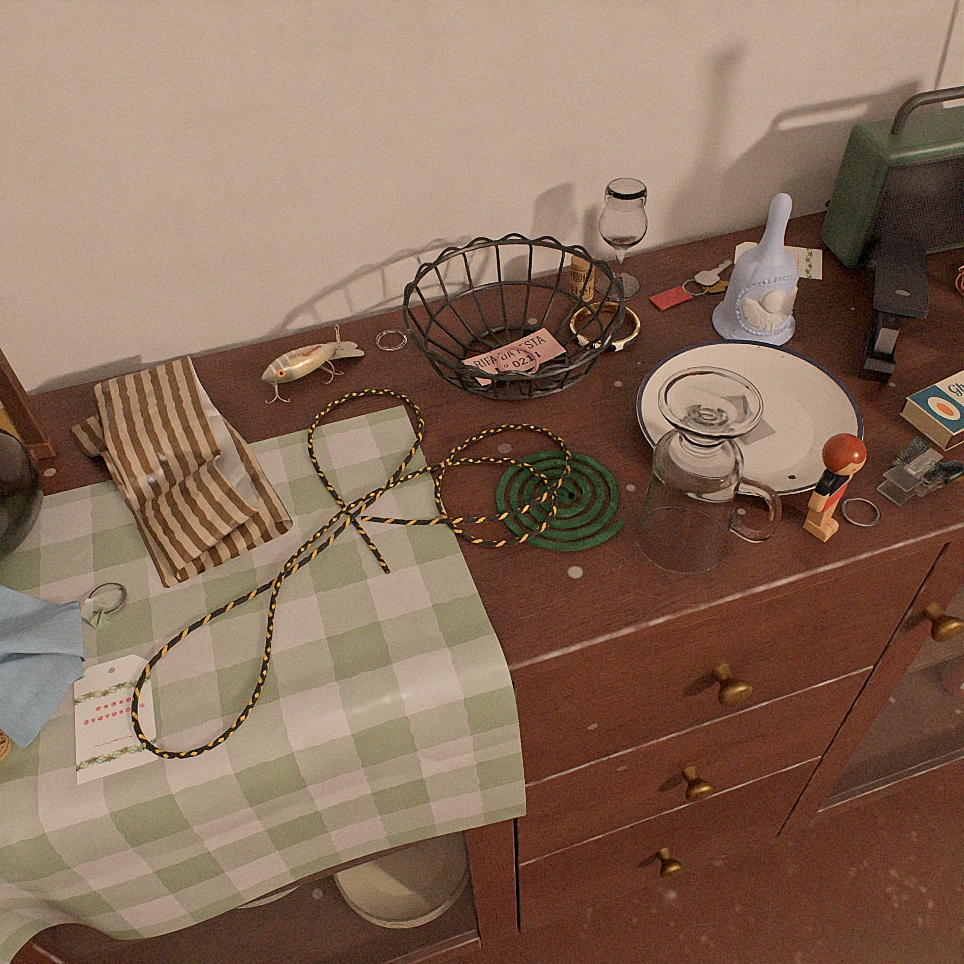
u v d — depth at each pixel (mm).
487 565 692
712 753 908
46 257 778
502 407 807
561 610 662
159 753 592
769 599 698
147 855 617
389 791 672
